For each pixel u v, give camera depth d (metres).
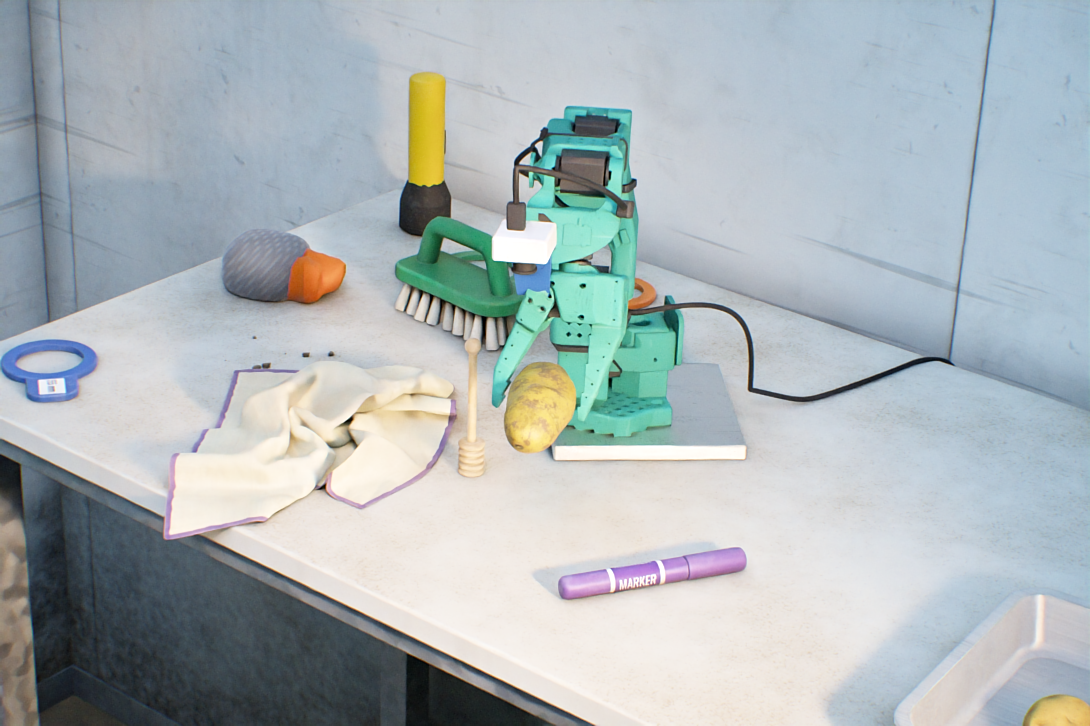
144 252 2.566
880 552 1.605
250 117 2.379
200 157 2.451
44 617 2.869
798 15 1.905
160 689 2.827
